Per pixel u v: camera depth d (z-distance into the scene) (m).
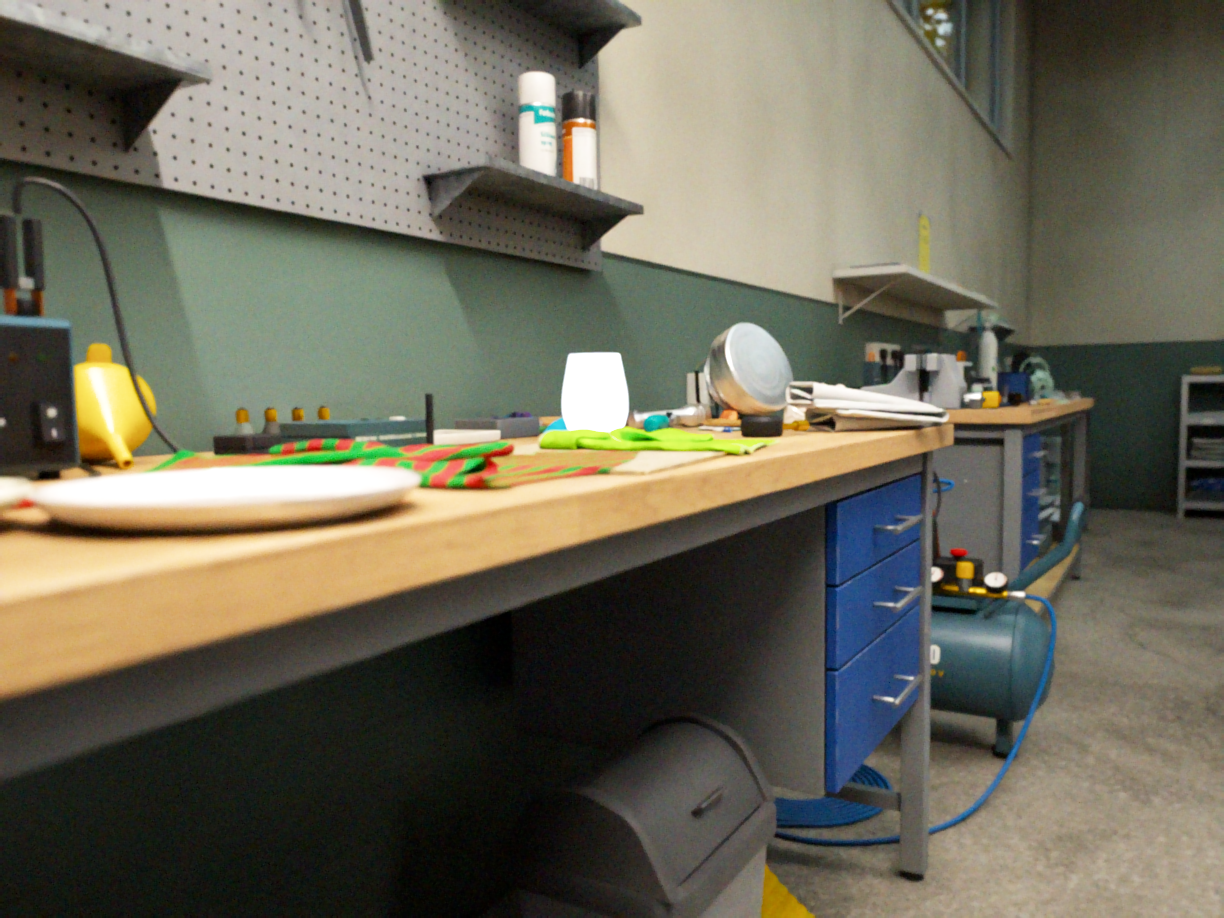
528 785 1.877
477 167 1.481
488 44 1.670
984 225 5.858
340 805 1.454
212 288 1.238
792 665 1.408
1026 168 7.271
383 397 1.507
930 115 4.578
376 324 1.490
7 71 0.995
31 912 1.063
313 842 1.410
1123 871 1.884
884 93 3.890
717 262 2.560
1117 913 1.735
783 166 2.953
